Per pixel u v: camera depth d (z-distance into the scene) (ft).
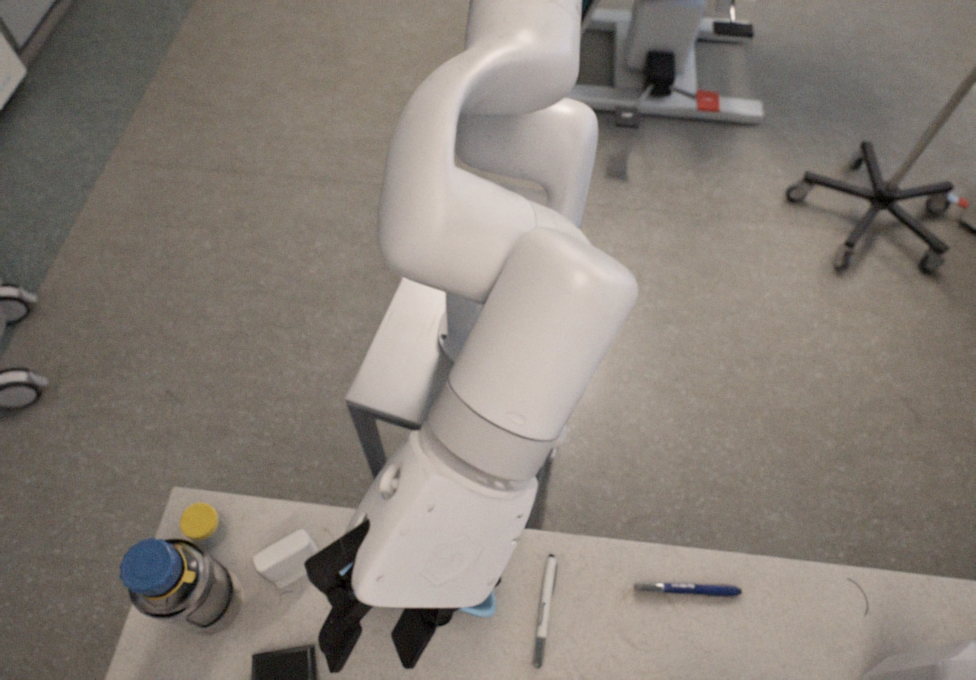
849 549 5.603
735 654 2.786
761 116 8.011
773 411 6.227
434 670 2.743
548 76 1.560
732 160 7.825
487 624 2.834
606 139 7.967
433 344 3.454
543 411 1.248
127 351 6.458
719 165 7.782
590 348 1.221
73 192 7.460
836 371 6.446
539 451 1.298
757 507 5.773
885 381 6.399
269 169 7.662
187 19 9.021
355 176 7.621
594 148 2.452
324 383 6.314
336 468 5.902
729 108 8.030
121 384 6.281
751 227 7.324
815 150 7.928
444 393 1.325
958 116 8.256
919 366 6.486
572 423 6.144
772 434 6.112
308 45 8.772
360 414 3.389
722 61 8.716
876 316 6.768
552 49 1.521
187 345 6.499
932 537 5.662
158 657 2.753
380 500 1.342
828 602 2.894
